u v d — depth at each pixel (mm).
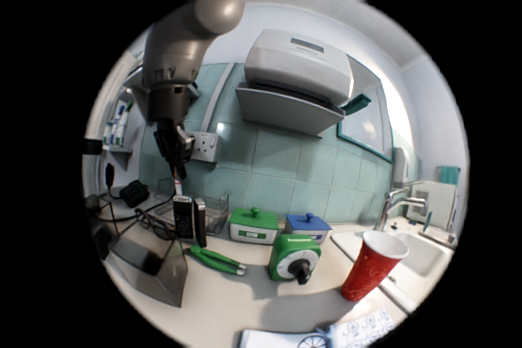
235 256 170
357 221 417
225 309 60
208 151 284
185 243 152
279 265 124
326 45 173
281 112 248
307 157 366
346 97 217
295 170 363
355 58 383
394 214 476
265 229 221
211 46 280
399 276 120
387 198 279
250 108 247
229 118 326
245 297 89
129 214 111
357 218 415
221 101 318
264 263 169
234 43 297
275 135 348
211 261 128
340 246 232
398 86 467
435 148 336
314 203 379
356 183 400
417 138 528
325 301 84
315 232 242
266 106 229
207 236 202
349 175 392
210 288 85
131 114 235
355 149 390
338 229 350
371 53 407
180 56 51
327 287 113
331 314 58
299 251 127
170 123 107
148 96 62
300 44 164
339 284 115
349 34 367
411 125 498
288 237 154
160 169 300
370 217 430
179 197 157
